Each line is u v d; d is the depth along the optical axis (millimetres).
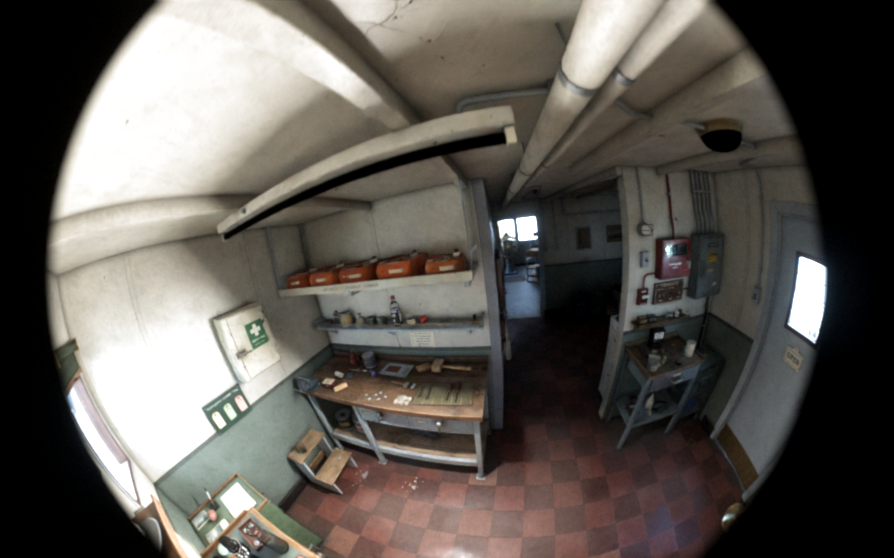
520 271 7907
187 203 425
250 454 948
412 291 1715
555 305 4014
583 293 3701
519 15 164
